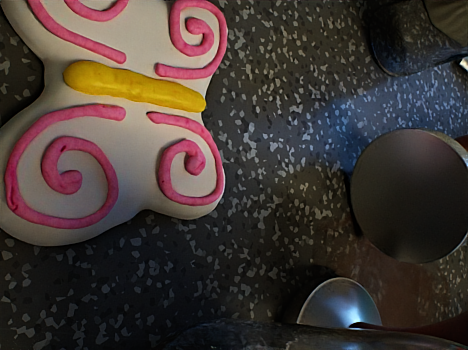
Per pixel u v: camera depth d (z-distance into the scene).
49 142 0.161
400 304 0.274
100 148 0.171
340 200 0.257
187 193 0.189
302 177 0.243
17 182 0.153
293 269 0.232
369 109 0.280
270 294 0.222
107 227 0.174
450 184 0.225
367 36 0.288
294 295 0.228
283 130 0.239
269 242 0.226
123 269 0.184
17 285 0.161
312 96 0.254
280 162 0.236
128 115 0.178
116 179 0.170
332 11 0.272
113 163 0.173
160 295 0.191
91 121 0.170
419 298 0.285
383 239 0.249
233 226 0.215
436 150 0.227
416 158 0.234
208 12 0.206
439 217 0.230
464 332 0.172
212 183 0.195
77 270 0.174
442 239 0.230
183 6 0.198
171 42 0.192
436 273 0.299
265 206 0.227
